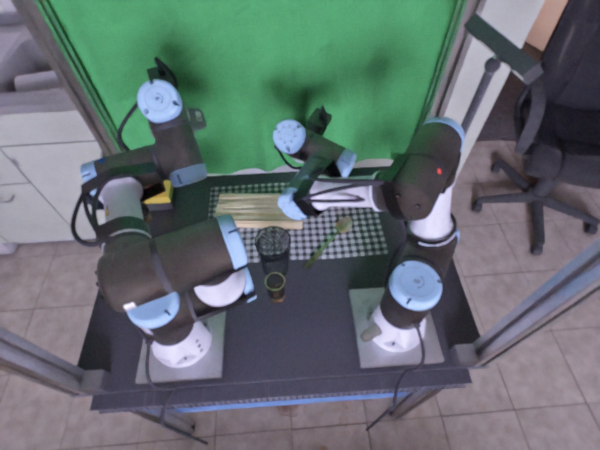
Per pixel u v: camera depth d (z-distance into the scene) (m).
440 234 0.668
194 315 0.655
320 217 1.005
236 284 0.624
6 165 1.437
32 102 1.222
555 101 1.785
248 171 1.565
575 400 1.485
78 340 1.658
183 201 1.047
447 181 0.552
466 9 0.717
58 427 1.455
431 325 0.808
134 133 0.975
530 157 1.584
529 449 1.389
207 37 0.777
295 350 0.796
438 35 0.812
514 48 0.576
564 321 1.678
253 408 1.485
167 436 1.431
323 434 1.428
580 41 1.556
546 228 1.979
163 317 0.617
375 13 0.765
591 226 1.919
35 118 1.274
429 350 0.776
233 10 0.747
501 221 2.010
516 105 1.833
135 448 1.409
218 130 0.971
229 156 1.053
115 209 0.501
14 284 1.828
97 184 0.534
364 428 1.438
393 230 0.978
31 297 1.786
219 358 0.773
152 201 0.997
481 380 1.534
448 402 1.487
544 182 1.887
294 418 1.461
